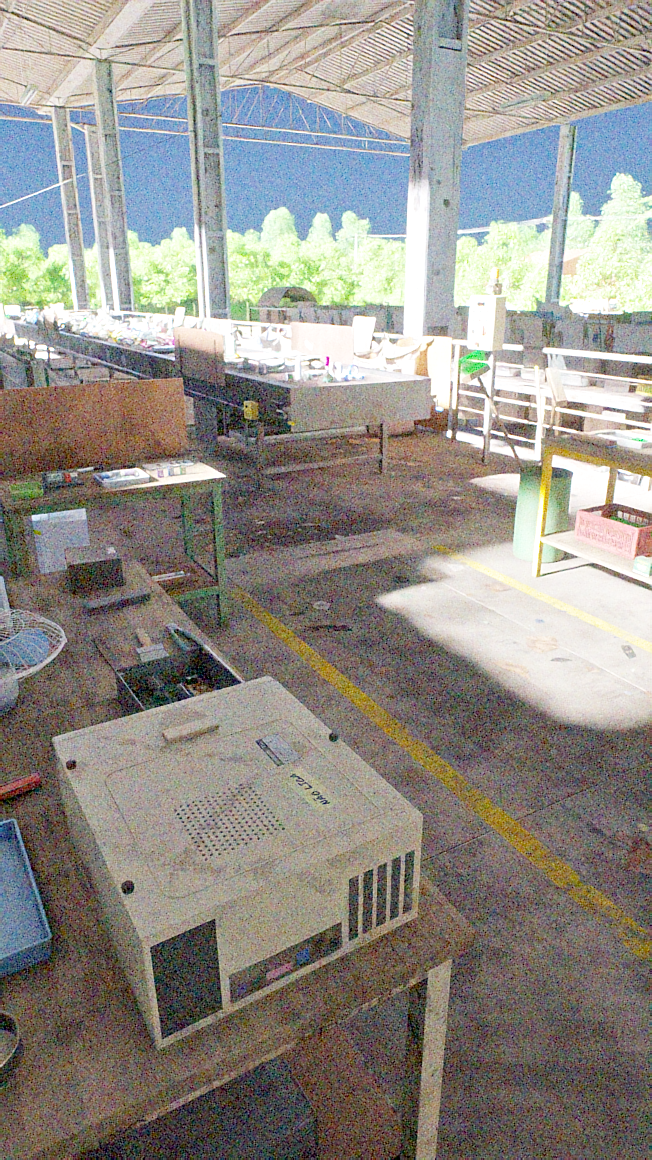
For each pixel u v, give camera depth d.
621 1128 1.409
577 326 11.757
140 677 1.487
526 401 20.667
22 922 0.957
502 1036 1.589
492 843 2.149
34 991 0.867
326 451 7.331
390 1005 1.661
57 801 1.193
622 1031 1.597
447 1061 1.538
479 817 2.255
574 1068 1.521
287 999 0.857
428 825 2.223
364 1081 1.266
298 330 7.443
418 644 3.356
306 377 5.762
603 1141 1.387
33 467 3.322
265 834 0.879
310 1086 1.258
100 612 1.885
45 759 1.300
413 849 0.920
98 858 0.886
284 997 0.860
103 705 1.470
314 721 1.109
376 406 5.497
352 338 6.581
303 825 0.894
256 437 5.783
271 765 1.007
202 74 12.713
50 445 3.328
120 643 1.728
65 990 0.869
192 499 5.687
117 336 10.141
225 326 12.230
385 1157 1.152
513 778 2.434
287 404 5.193
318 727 1.094
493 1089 1.482
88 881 1.022
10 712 1.446
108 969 0.896
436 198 7.960
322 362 6.920
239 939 0.810
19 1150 0.704
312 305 22.035
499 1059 1.541
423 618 3.620
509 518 5.185
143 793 0.952
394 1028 1.608
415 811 0.917
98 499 3.029
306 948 0.872
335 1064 1.294
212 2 12.340
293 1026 0.830
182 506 3.705
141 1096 0.753
